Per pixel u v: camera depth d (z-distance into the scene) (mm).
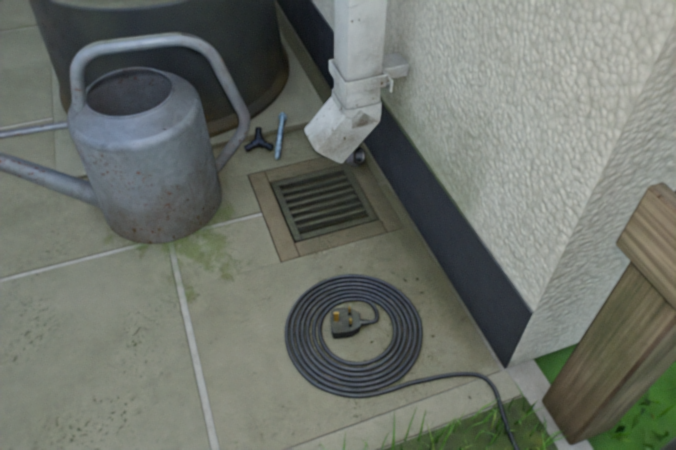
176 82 959
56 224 1071
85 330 915
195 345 901
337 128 958
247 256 1023
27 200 1113
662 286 531
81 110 905
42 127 911
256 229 1068
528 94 649
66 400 834
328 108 982
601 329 664
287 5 1578
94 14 1018
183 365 875
